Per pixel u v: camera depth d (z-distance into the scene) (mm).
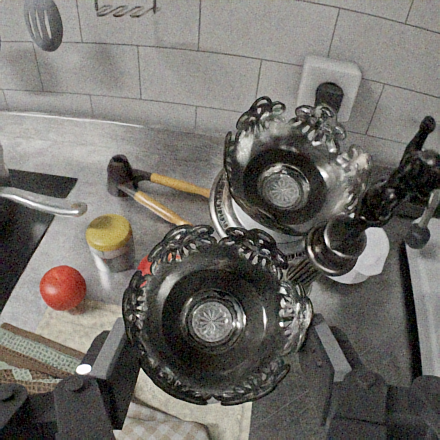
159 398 369
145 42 526
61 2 487
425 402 76
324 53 497
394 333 444
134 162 642
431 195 72
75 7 492
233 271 147
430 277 449
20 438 77
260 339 138
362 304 473
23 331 404
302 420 365
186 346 136
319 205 164
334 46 485
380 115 553
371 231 502
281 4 454
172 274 142
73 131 648
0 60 573
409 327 451
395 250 545
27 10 437
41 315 426
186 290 144
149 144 647
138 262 495
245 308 144
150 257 126
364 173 148
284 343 129
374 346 431
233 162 161
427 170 61
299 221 160
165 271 139
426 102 517
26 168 614
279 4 455
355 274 455
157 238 527
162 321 137
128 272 483
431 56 462
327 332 113
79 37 530
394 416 80
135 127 623
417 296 453
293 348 122
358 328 448
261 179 171
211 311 146
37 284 456
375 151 606
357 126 577
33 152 647
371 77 509
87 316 428
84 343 404
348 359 104
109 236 443
